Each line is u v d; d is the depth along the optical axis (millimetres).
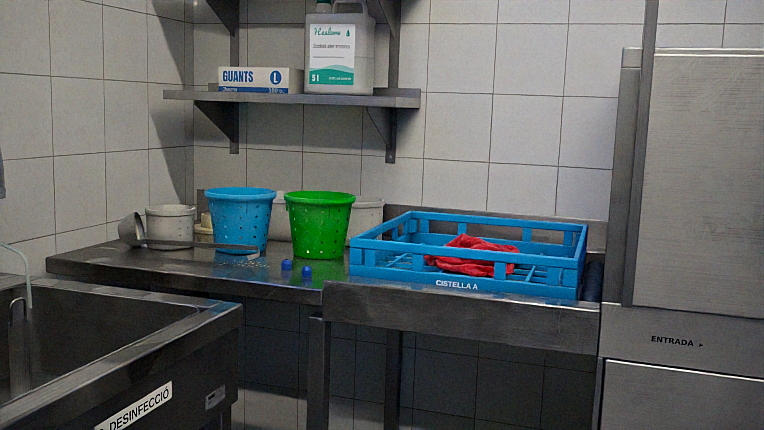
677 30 1973
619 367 1410
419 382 2333
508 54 2117
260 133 2391
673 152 1317
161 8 2244
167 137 2327
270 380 2499
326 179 2341
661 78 1307
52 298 1527
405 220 2041
